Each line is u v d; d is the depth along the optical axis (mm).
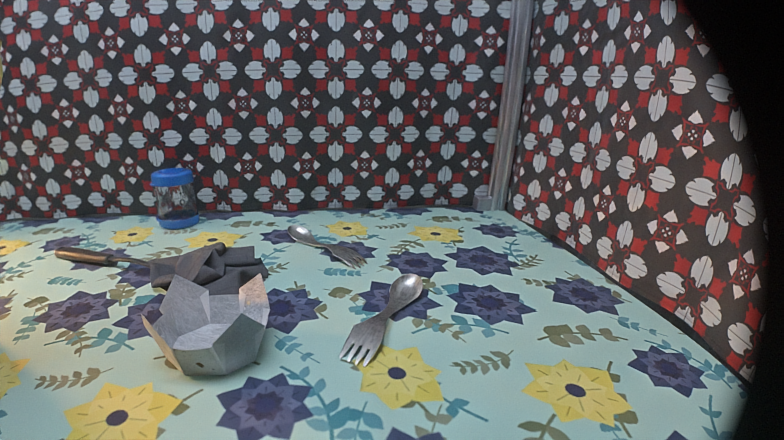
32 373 325
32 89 645
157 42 636
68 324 400
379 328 376
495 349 364
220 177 755
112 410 291
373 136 732
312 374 334
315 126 725
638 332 382
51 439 260
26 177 717
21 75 631
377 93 700
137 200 752
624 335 378
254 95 694
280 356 356
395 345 371
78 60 641
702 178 363
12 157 704
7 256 570
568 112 585
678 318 1207
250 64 670
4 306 431
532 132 669
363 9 642
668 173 401
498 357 353
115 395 306
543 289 473
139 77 652
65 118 682
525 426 277
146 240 628
